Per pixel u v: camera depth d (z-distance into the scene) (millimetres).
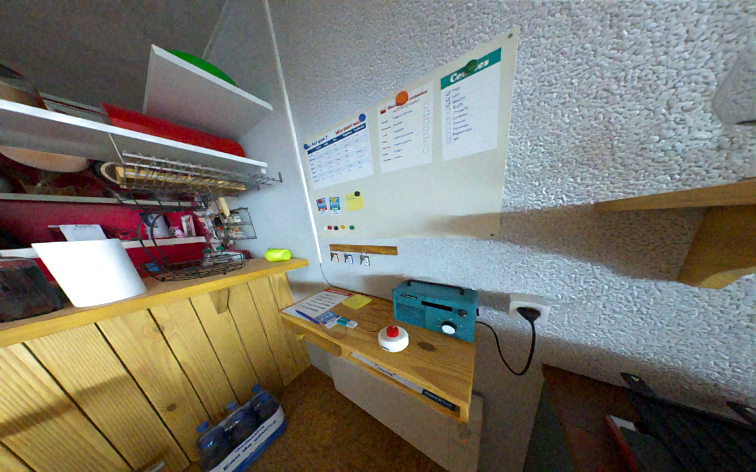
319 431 805
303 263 811
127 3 601
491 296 422
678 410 220
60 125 420
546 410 381
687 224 248
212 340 743
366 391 713
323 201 636
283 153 695
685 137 230
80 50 744
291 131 618
